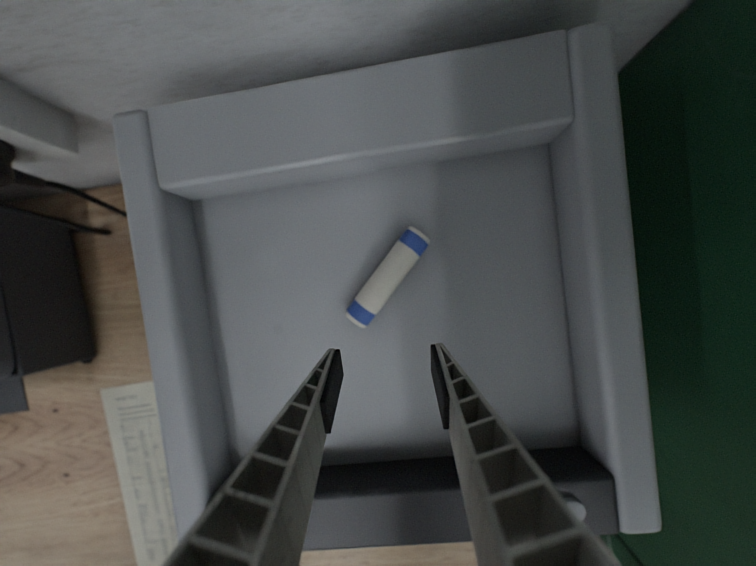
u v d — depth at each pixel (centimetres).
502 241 23.0
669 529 31.7
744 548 24.2
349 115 20.2
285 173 21.6
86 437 43.8
